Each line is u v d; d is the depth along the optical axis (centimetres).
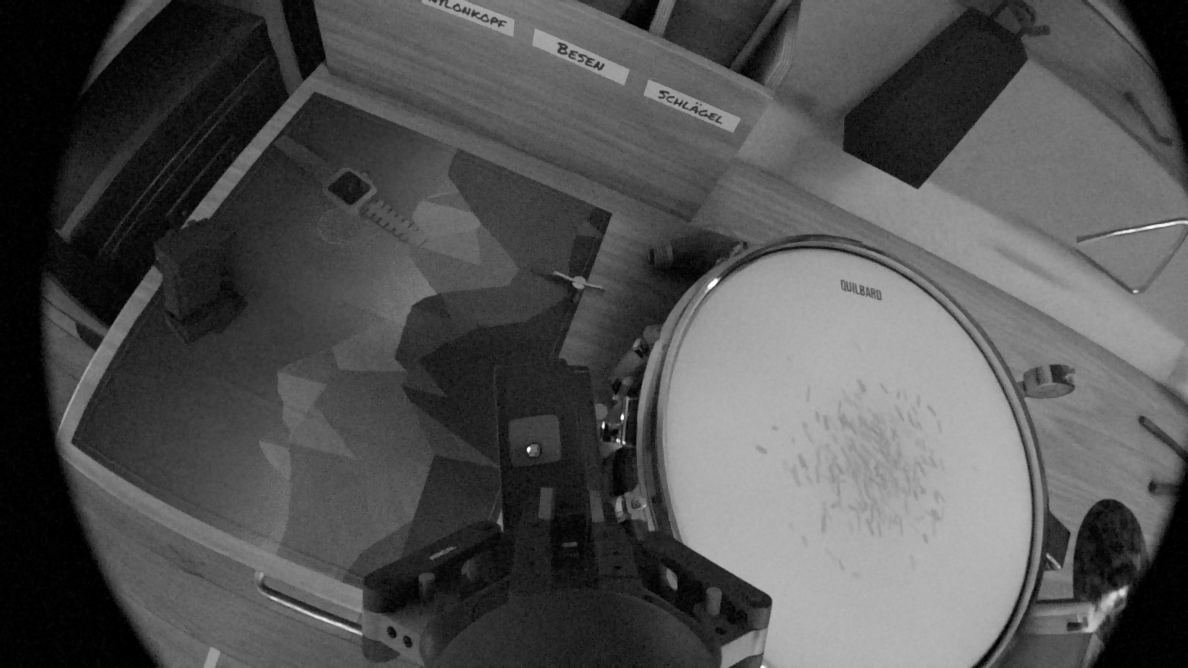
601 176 59.8
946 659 32.7
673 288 57.6
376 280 48.5
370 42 51.4
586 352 51.5
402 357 46.2
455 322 49.0
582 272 55.1
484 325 49.7
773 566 32.4
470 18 46.0
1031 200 60.0
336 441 41.8
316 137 53.0
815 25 51.0
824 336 41.3
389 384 45.0
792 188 69.8
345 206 49.4
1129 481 66.8
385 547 39.6
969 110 45.2
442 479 43.0
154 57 55.4
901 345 43.3
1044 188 57.9
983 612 35.0
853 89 55.8
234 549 36.3
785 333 40.4
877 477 37.3
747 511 33.5
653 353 37.9
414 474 42.5
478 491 43.4
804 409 38.0
